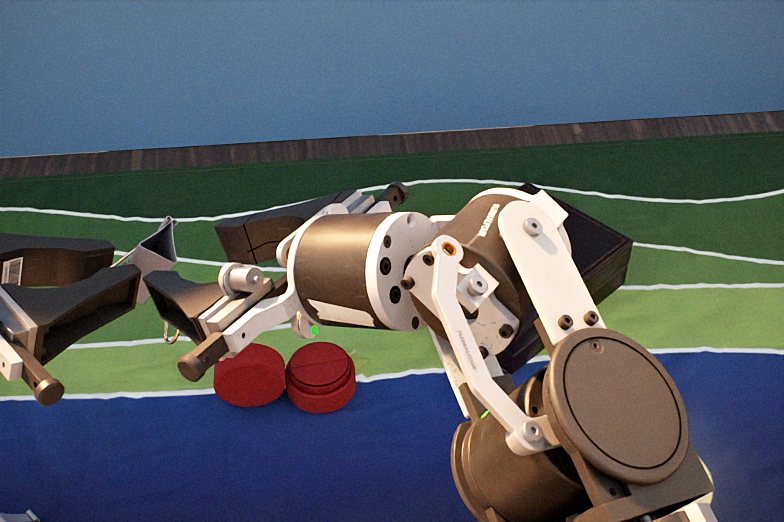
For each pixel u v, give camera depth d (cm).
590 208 99.4
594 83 108.0
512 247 37.7
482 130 110.7
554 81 107.4
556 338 36.1
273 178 104.0
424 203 100.4
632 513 33.1
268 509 72.4
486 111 109.3
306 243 44.7
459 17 100.9
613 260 86.2
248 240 53.9
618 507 33.0
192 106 105.3
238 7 97.9
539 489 36.2
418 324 44.3
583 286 38.3
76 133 106.3
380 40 101.9
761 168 104.4
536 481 36.1
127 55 100.4
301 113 107.2
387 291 42.4
